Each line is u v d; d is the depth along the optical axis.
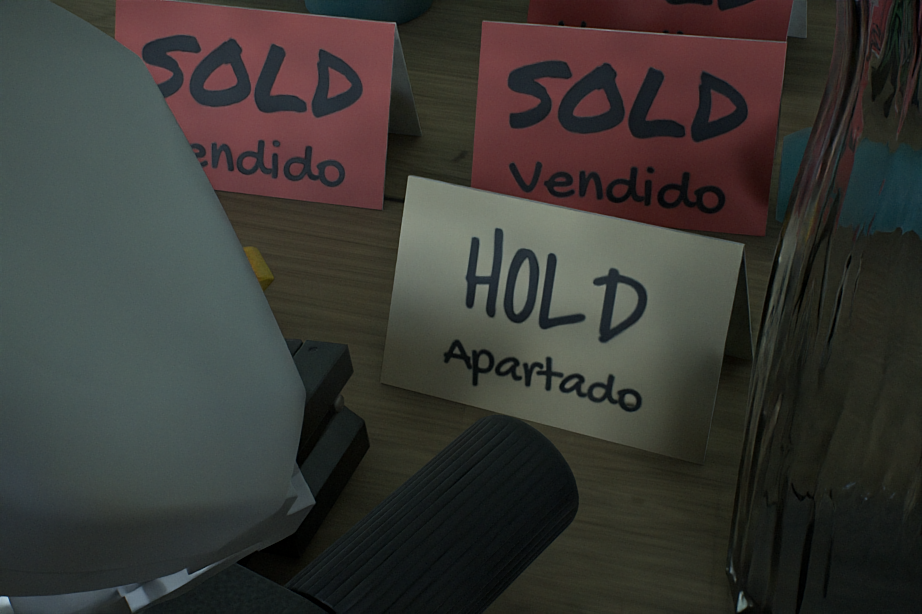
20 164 0.228
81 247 0.229
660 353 0.539
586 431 0.552
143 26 0.670
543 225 0.546
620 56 0.638
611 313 0.542
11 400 0.208
